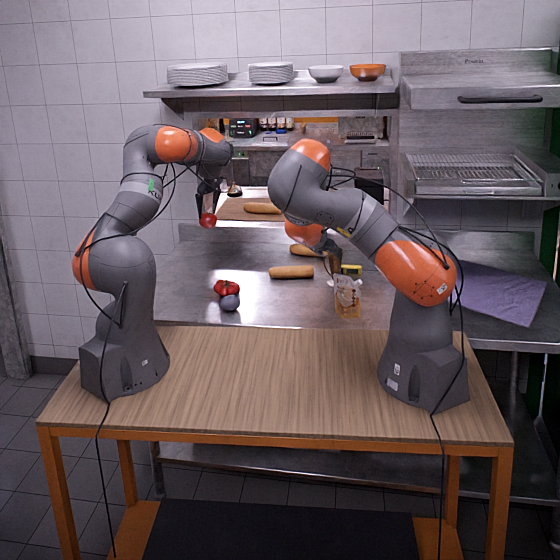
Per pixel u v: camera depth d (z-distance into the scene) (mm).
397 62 2143
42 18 2364
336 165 4210
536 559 1816
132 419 1344
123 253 1383
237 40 2235
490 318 1756
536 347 1623
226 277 2124
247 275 2132
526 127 2037
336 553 1632
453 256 1325
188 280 2115
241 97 2299
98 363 1382
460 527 1941
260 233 2415
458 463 1733
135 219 1505
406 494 2084
